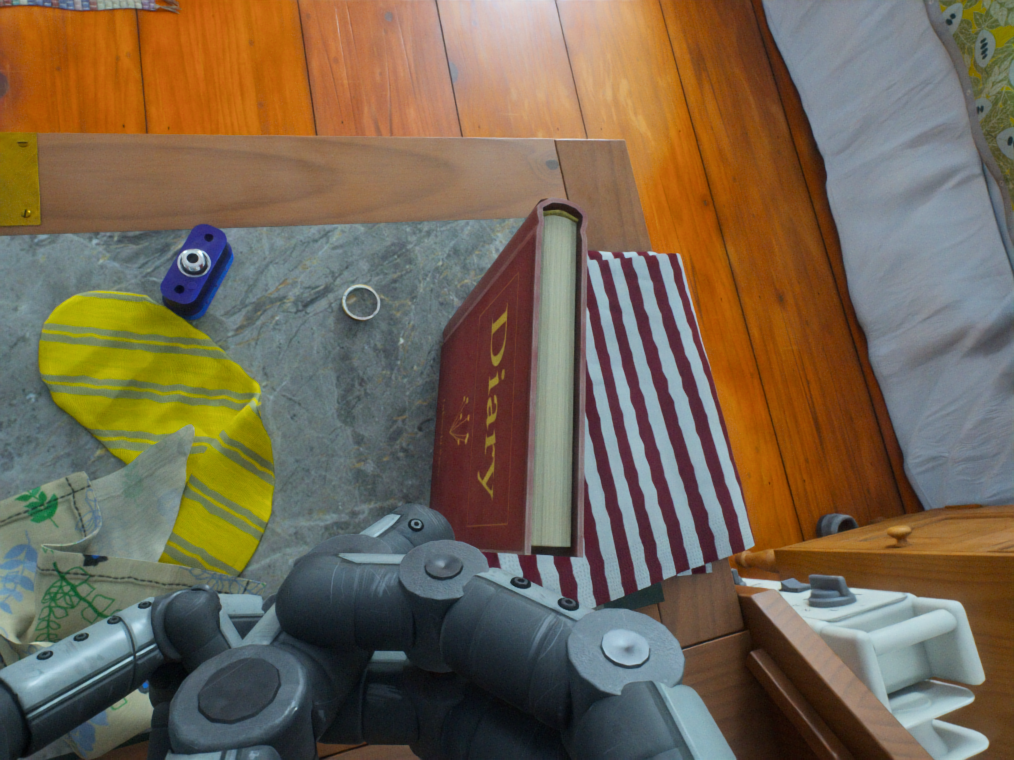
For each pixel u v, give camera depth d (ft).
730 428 4.347
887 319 4.639
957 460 4.303
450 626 0.346
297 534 1.048
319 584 0.362
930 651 2.092
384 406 1.142
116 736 0.868
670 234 4.591
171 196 1.131
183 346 1.050
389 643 0.361
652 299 1.356
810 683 1.128
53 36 3.615
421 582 0.360
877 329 4.732
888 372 4.704
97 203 1.091
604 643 0.316
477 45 4.480
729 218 4.793
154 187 1.126
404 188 1.272
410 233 1.238
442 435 1.088
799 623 1.202
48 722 0.522
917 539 3.269
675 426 1.303
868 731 1.024
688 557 1.247
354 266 1.188
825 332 4.808
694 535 1.259
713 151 4.907
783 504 4.329
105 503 0.971
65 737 0.861
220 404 1.053
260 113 3.878
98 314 1.030
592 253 1.312
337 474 1.090
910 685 2.142
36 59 3.557
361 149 1.264
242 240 1.137
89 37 3.676
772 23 5.347
